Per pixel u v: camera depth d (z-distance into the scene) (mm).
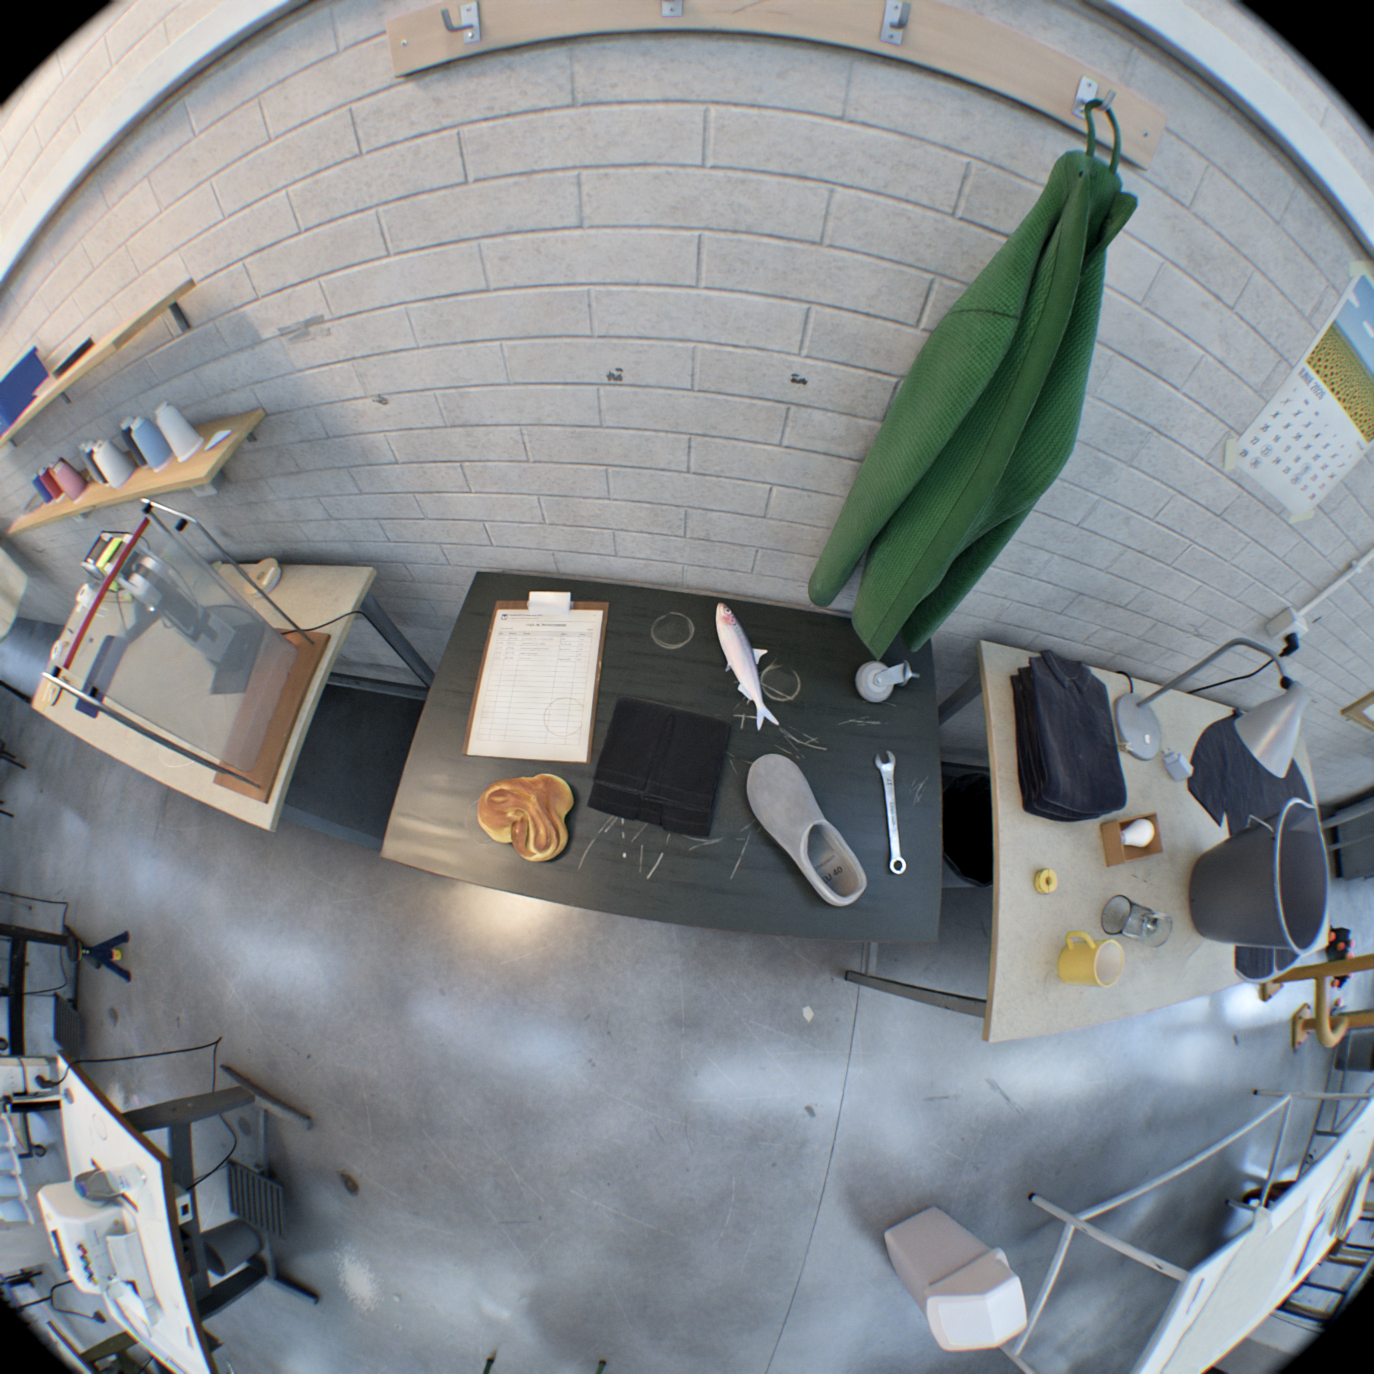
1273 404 270
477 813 774
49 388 286
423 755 811
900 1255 801
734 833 772
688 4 134
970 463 459
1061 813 695
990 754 804
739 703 864
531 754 814
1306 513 359
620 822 776
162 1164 389
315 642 867
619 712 832
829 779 810
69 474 486
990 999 624
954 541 534
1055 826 733
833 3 113
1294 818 478
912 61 151
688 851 759
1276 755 415
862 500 613
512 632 910
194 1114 698
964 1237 750
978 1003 687
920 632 762
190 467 516
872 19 120
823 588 782
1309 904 404
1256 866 471
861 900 728
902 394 478
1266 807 720
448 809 774
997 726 812
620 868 746
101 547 512
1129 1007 579
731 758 823
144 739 772
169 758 758
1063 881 691
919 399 451
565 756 814
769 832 754
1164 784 761
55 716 777
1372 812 1036
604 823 775
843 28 137
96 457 444
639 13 144
